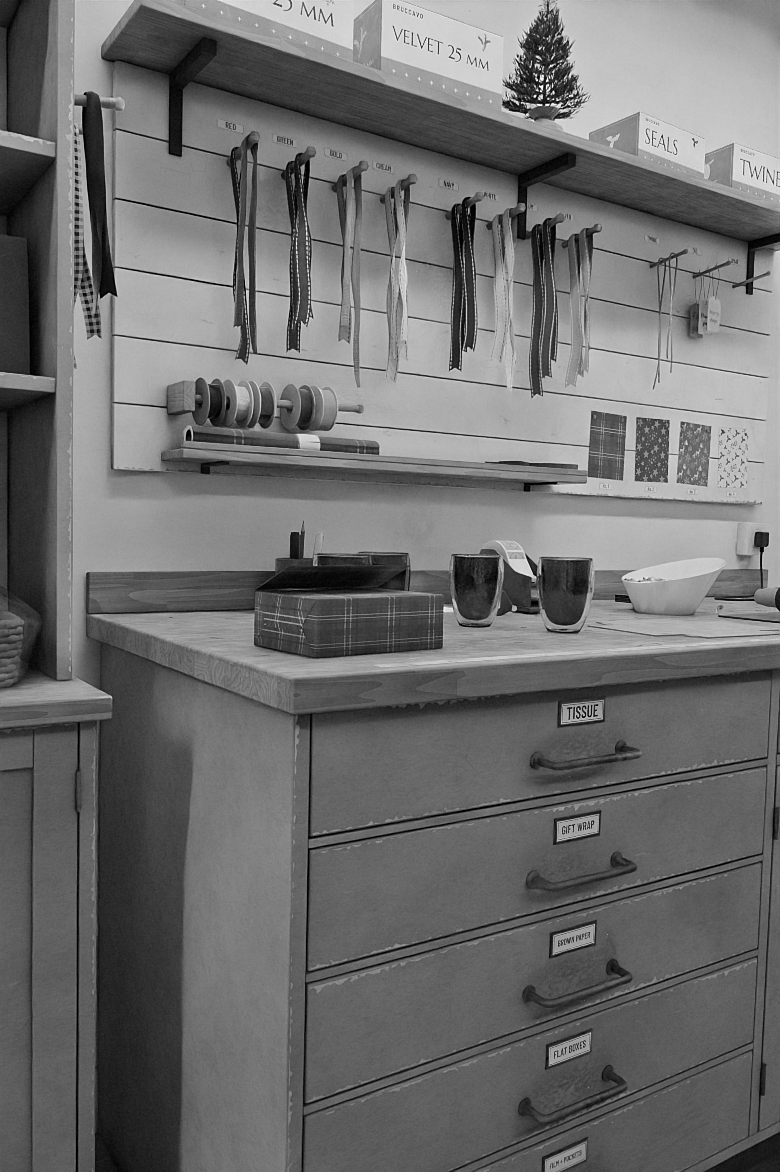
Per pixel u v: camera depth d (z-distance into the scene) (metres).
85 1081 1.219
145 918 1.427
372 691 1.029
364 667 1.056
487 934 1.194
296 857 1.031
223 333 1.679
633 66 2.199
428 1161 1.159
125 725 1.493
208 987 1.225
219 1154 1.203
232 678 1.099
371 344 1.844
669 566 2.001
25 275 1.310
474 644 1.295
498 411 2.025
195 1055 1.266
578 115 2.118
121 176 1.566
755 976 1.493
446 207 1.918
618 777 1.296
